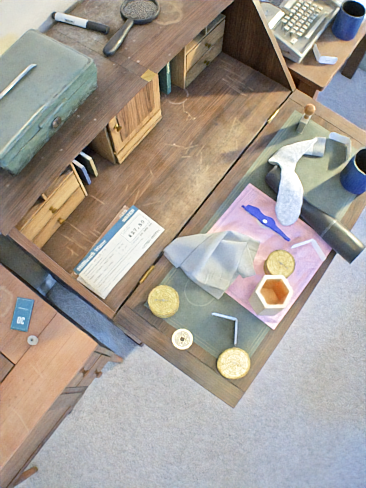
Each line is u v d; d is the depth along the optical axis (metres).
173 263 0.973
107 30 0.818
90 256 0.976
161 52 0.812
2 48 0.780
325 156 1.071
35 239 0.931
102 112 0.766
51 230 0.972
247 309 0.948
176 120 1.096
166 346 0.921
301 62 1.198
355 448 1.536
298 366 1.636
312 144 1.054
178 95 1.121
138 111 0.957
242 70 1.152
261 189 1.038
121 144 0.995
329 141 1.085
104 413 1.573
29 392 0.879
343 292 1.730
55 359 0.902
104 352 1.117
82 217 1.010
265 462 1.522
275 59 1.070
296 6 1.235
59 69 0.697
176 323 0.936
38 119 0.675
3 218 0.699
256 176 1.048
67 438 1.540
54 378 0.890
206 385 0.897
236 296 0.956
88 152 1.064
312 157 1.069
